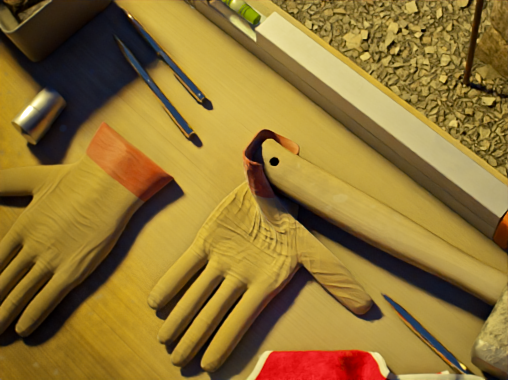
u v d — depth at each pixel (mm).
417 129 645
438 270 624
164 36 749
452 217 672
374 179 687
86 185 665
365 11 1633
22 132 698
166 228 669
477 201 621
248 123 710
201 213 675
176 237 666
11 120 713
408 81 1567
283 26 687
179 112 707
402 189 683
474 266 621
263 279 637
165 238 665
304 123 710
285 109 716
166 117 713
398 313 630
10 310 622
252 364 621
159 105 718
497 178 628
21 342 625
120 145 679
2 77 733
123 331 631
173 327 621
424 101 1548
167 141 703
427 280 650
